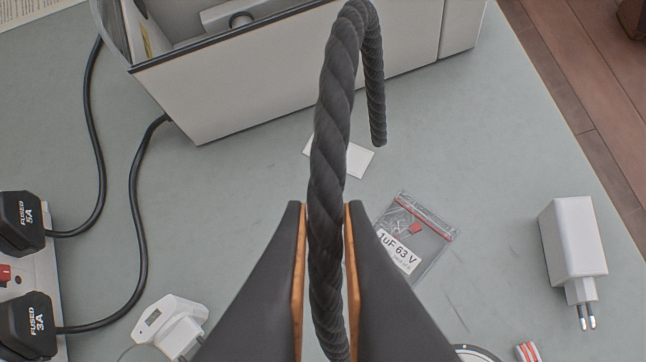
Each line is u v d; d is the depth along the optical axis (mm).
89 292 436
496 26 470
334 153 116
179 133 479
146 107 494
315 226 119
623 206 1271
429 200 422
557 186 410
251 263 425
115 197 465
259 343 74
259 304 84
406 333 76
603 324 370
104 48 528
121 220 456
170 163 469
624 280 378
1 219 359
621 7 1422
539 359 356
